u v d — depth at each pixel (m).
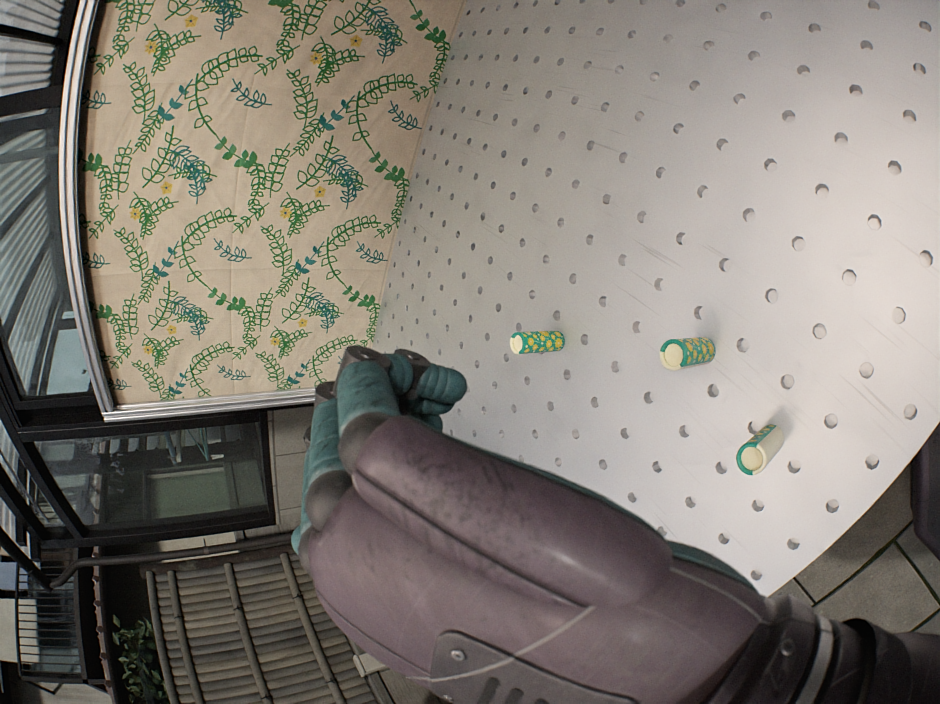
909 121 0.138
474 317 0.622
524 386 0.538
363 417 0.079
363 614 0.072
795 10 0.179
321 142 0.636
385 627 0.070
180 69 0.416
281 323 0.821
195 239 0.612
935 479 0.362
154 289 0.614
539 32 0.442
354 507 0.077
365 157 0.698
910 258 0.163
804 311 0.246
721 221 0.299
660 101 0.325
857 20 0.134
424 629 0.064
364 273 0.859
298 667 1.312
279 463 1.460
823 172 0.212
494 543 0.062
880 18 0.114
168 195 0.535
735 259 0.294
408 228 0.792
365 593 0.070
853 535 0.646
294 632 1.443
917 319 0.164
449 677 0.063
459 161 0.627
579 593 0.057
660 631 0.051
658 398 0.372
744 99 0.262
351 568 0.072
